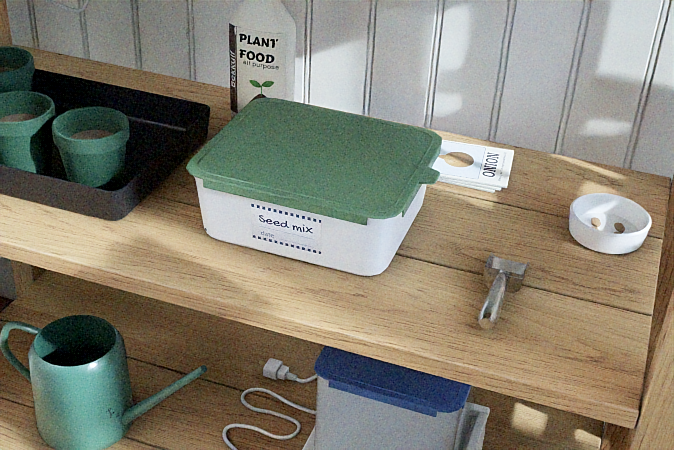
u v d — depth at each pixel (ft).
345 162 2.998
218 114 3.794
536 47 3.608
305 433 4.075
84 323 4.030
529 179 3.472
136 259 2.955
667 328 2.332
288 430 4.085
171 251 2.998
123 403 3.936
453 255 3.047
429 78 3.833
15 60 3.674
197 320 4.672
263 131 3.146
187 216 3.169
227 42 4.066
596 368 2.624
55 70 4.069
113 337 4.022
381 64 3.868
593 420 4.216
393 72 3.868
